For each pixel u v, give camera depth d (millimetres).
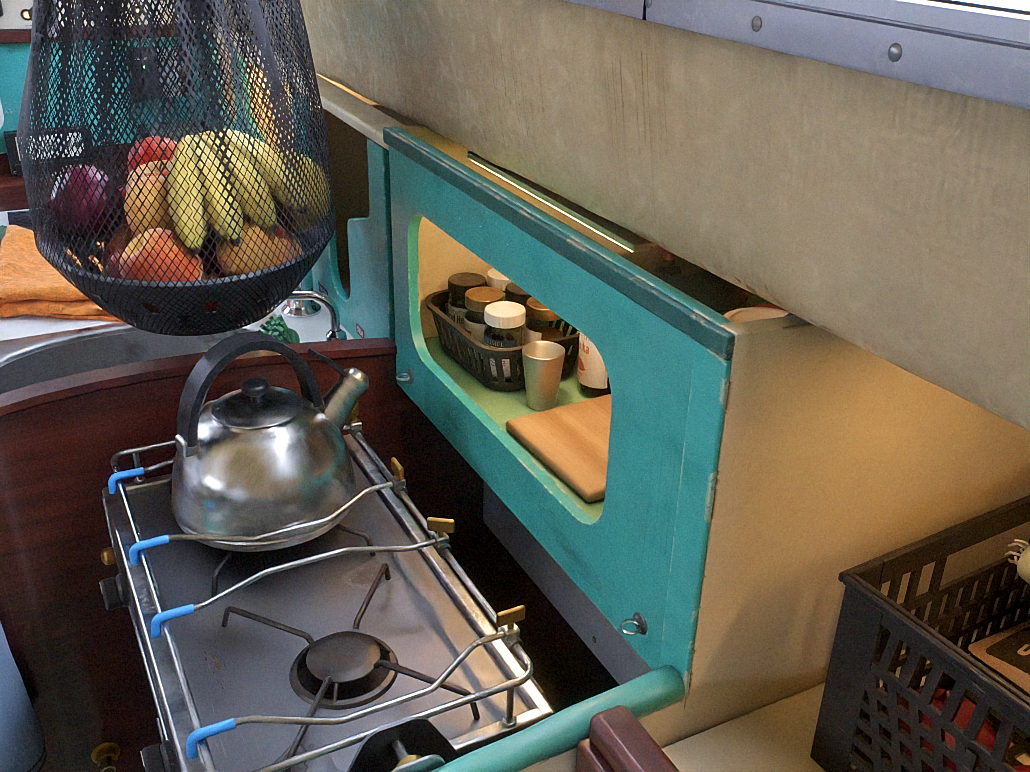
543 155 841
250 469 886
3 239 1486
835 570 755
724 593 704
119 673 1181
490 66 873
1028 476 824
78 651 1144
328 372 1143
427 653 832
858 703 682
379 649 814
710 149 633
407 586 908
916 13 457
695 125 638
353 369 985
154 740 1244
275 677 804
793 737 755
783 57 549
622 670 1065
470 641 846
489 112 906
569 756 700
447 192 950
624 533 773
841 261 559
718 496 659
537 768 689
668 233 708
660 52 647
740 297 1125
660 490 715
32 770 1099
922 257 506
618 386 739
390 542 966
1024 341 469
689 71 625
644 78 671
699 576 684
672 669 731
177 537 877
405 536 975
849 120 520
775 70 558
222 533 896
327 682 768
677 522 694
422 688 797
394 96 1114
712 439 639
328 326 1345
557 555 887
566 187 823
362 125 1122
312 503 909
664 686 720
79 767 1210
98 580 1119
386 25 1061
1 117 1697
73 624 1127
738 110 596
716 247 662
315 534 922
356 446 1107
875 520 752
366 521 996
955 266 490
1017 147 439
